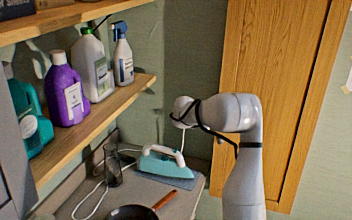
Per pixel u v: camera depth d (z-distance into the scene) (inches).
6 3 25.01
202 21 47.83
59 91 33.95
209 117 25.42
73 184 50.67
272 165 49.63
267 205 53.44
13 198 22.55
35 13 28.46
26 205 24.05
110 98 44.50
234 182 23.95
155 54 53.23
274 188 51.63
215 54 49.64
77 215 46.44
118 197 50.11
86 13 30.66
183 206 48.58
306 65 40.62
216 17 46.84
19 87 28.27
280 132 46.42
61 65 34.10
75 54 39.38
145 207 46.48
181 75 53.47
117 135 64.02
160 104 57.80
